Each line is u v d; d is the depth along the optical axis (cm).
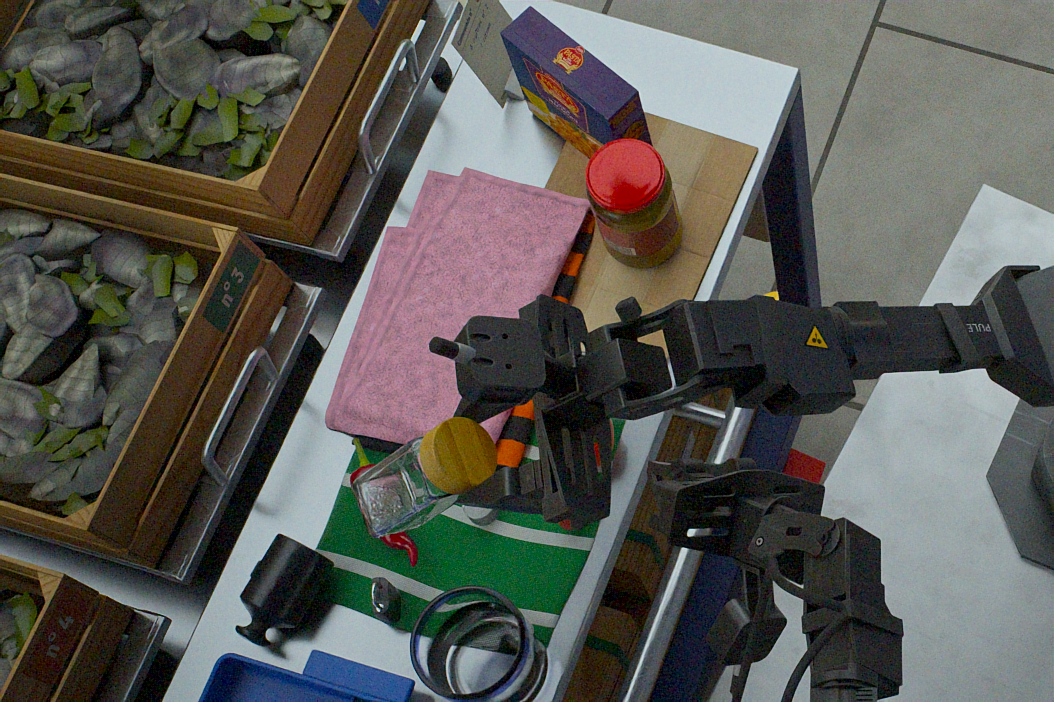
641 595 207.0
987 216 176.7
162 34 158.8
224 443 149.0
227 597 145.0
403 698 138.5
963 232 176.1
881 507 165.7
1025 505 164.7
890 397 169.7
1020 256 175.1
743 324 108.1
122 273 148.7
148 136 155.0
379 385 149.5
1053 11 266.5
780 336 109.2
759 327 108.8
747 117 161.0
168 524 145.3
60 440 143.3
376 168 158.1
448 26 163.6
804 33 265.5
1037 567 163.4
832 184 256.1
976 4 267.1
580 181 158.3
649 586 204.5
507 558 145.9
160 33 158.9
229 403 141.7
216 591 145.2
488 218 156.1
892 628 121.9
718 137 159.8
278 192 149.5
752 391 108.9
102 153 151.3
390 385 149.4
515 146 160.1
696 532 152.8
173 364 141.5
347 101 156.4
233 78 155.4
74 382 144.5
